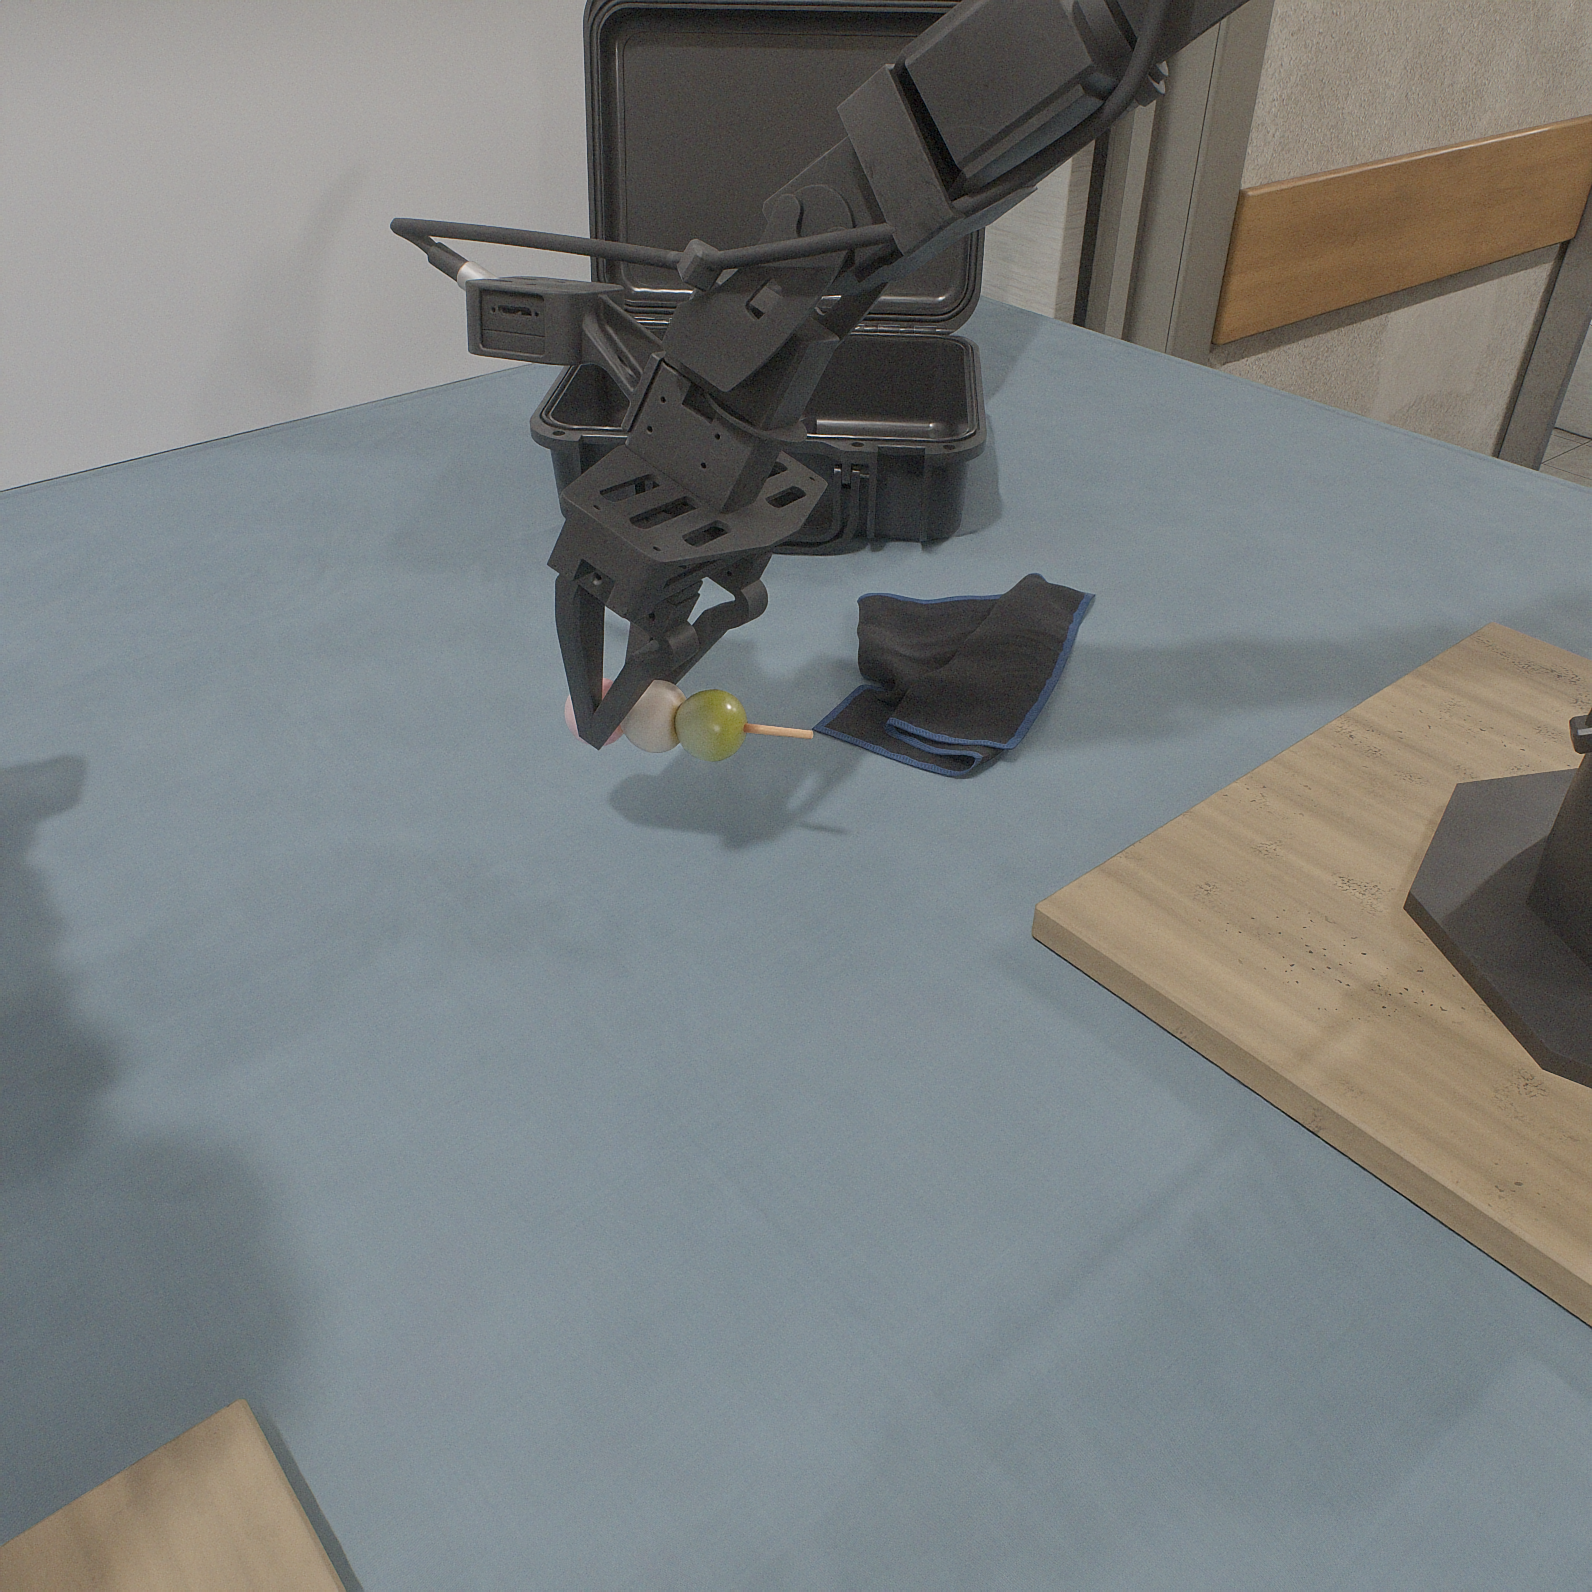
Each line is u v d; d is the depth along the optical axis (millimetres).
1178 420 987
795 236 423
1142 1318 399
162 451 925
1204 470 912
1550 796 566
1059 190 1618
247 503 860
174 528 829
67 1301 401
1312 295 1735
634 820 593
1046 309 1701
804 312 430
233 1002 502
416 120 933
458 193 975
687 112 915
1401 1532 350
